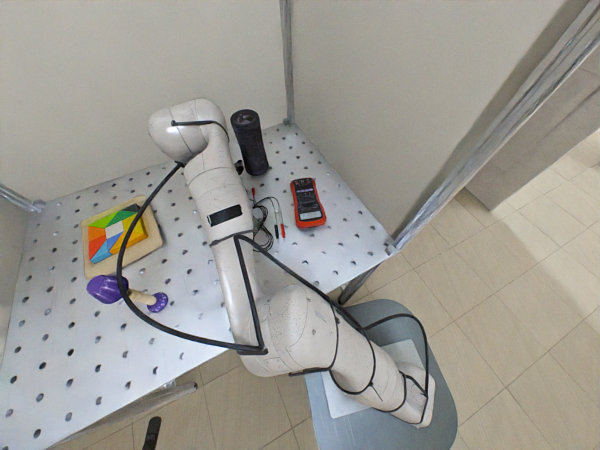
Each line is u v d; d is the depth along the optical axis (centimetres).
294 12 51.7
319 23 45.4
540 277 118.9
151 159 66.7
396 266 123.5
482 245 129.8
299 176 65.3
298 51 57.4
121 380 38.9
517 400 90.6
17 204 56.3
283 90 70.1
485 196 141.7
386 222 53.2
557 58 17.9
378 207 53.7
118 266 27.4
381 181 48.5
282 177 65.2
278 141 74.1
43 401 37.2
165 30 46.6
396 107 36.7
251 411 90.2
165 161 69.4
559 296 113.3
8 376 39.1
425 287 116.9
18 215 55.8
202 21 48.3
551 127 101.6
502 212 142.4
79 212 59.2
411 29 29.2
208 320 44.2
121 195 62.2
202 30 49.5
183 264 50.8
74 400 37.3
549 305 110.9
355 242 53.3
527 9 19.2
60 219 58.0
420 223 40.1
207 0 46.1
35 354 41.1
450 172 32.7
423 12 27.0
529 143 111.3
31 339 42.5
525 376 95.0
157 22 45.1
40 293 47.4
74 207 60.1
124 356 41.4
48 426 35.4
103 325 43.8
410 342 76.7
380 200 51.7
